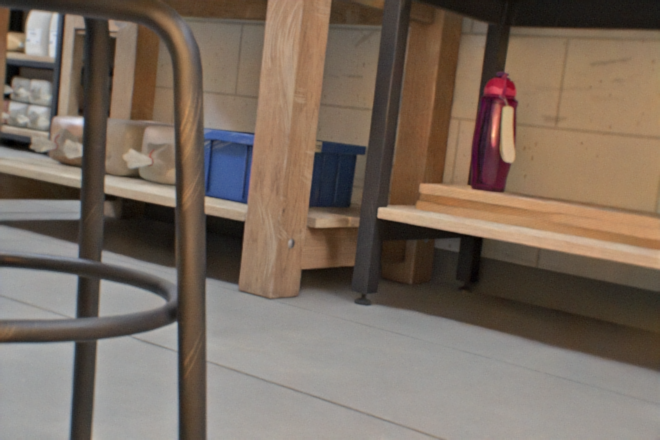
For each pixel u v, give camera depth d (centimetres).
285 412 124.1
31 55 549.3
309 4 195.3
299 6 194.0
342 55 265.3
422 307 210.3
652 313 215.3
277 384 137.2
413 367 155.7
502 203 196.5
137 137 253.8
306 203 203.2
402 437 119.7
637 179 217.4
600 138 222.3
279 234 197.8
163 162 242.6
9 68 629.7
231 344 156.8
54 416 113.3
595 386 158.2
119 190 226.1
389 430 121.8
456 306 216.6
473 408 136.3
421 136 237.1
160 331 160.2
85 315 93.7
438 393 141.9
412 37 238.7
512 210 196.3
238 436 113.0
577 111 225.6
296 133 197.6
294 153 198.0
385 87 200.0
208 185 226.1
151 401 122.5
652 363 181.7
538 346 184.0
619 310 219.6
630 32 218.5
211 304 186.9
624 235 183.1
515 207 195.9
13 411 113.7
